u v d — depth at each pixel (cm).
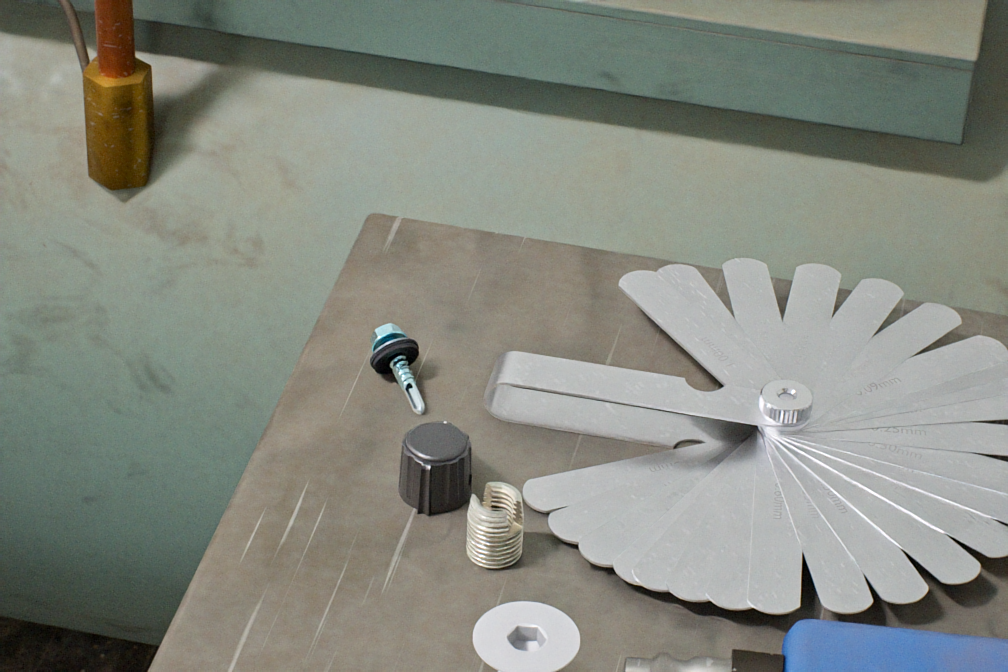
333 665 63.3
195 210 132.1
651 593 65.8
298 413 71.0
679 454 69.9
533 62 127.8
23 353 134.9
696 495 68.2
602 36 126.1
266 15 129.6
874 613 65.6
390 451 69.8
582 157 129.9
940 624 65.4
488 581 65.9
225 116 132.4
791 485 68.2
